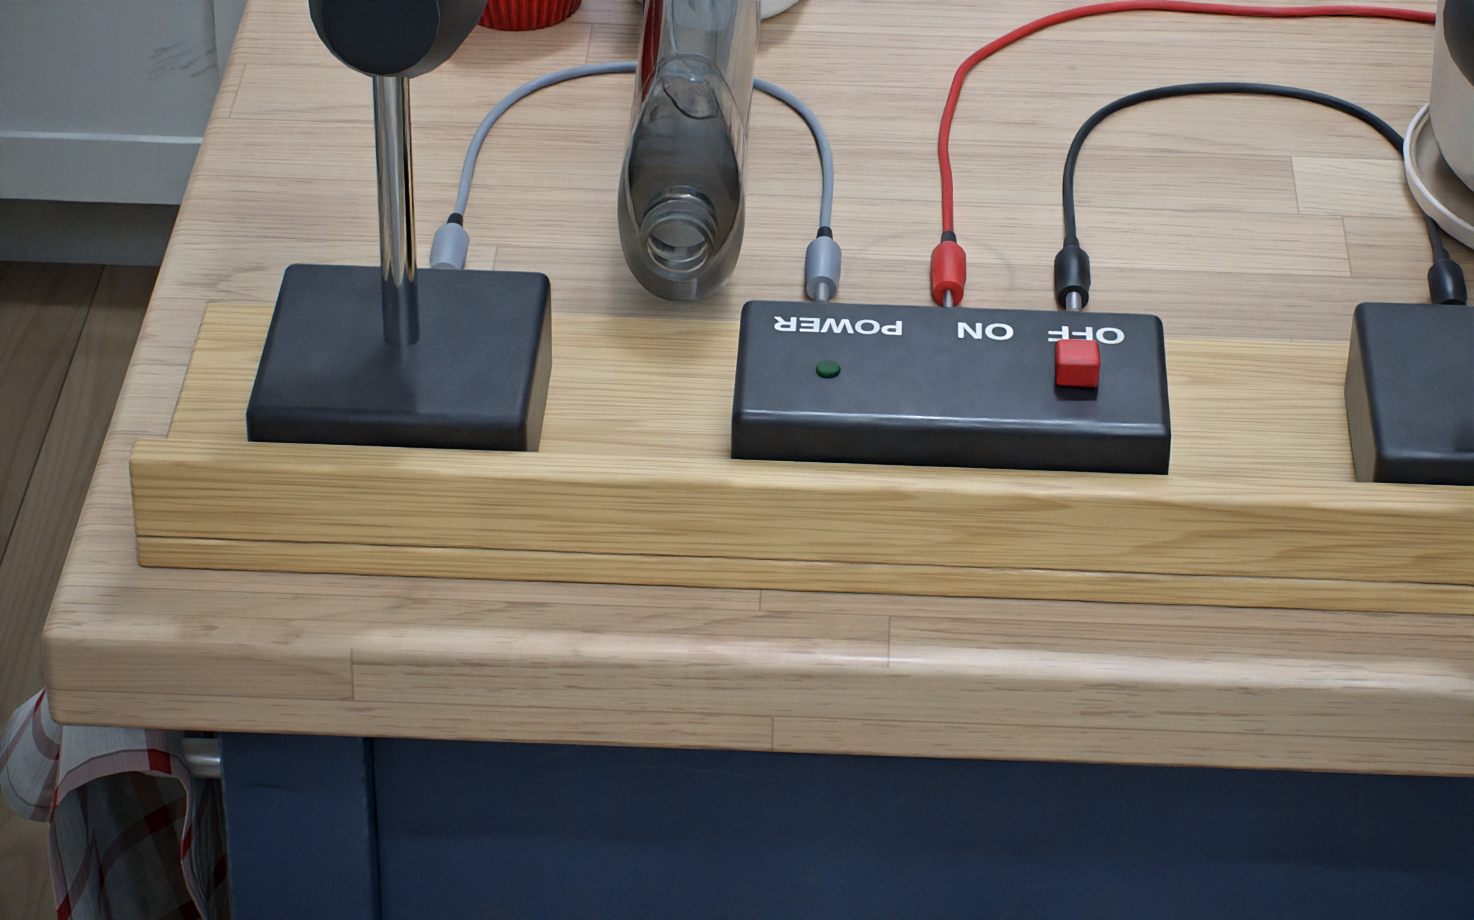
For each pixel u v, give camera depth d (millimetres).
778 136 1477
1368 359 1265
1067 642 1219
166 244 3048
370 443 1228
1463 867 1290
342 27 1180
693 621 1223
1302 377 1327
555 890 1306
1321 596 1233
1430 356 1267
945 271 1378
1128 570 1229
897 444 1223
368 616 1221
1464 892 1296
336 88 1499
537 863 1299
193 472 1218
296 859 1281
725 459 1225
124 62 2868
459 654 1209
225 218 1417
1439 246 1409
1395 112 1505
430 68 1204
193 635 1211
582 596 1233
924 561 1229
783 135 1478
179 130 2898
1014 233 1423
